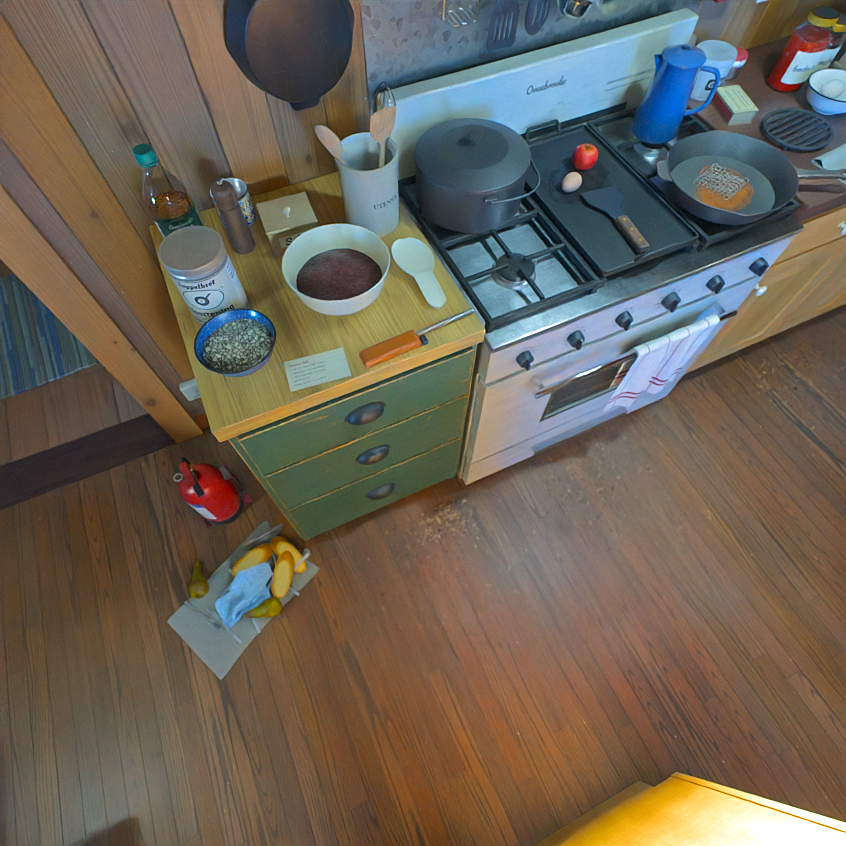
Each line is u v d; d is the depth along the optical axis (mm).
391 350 1056
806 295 1856
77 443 2002
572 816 1446
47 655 1646
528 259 1213
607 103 1460
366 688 1598
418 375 1149
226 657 1637
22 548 1808
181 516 1863
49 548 1808
